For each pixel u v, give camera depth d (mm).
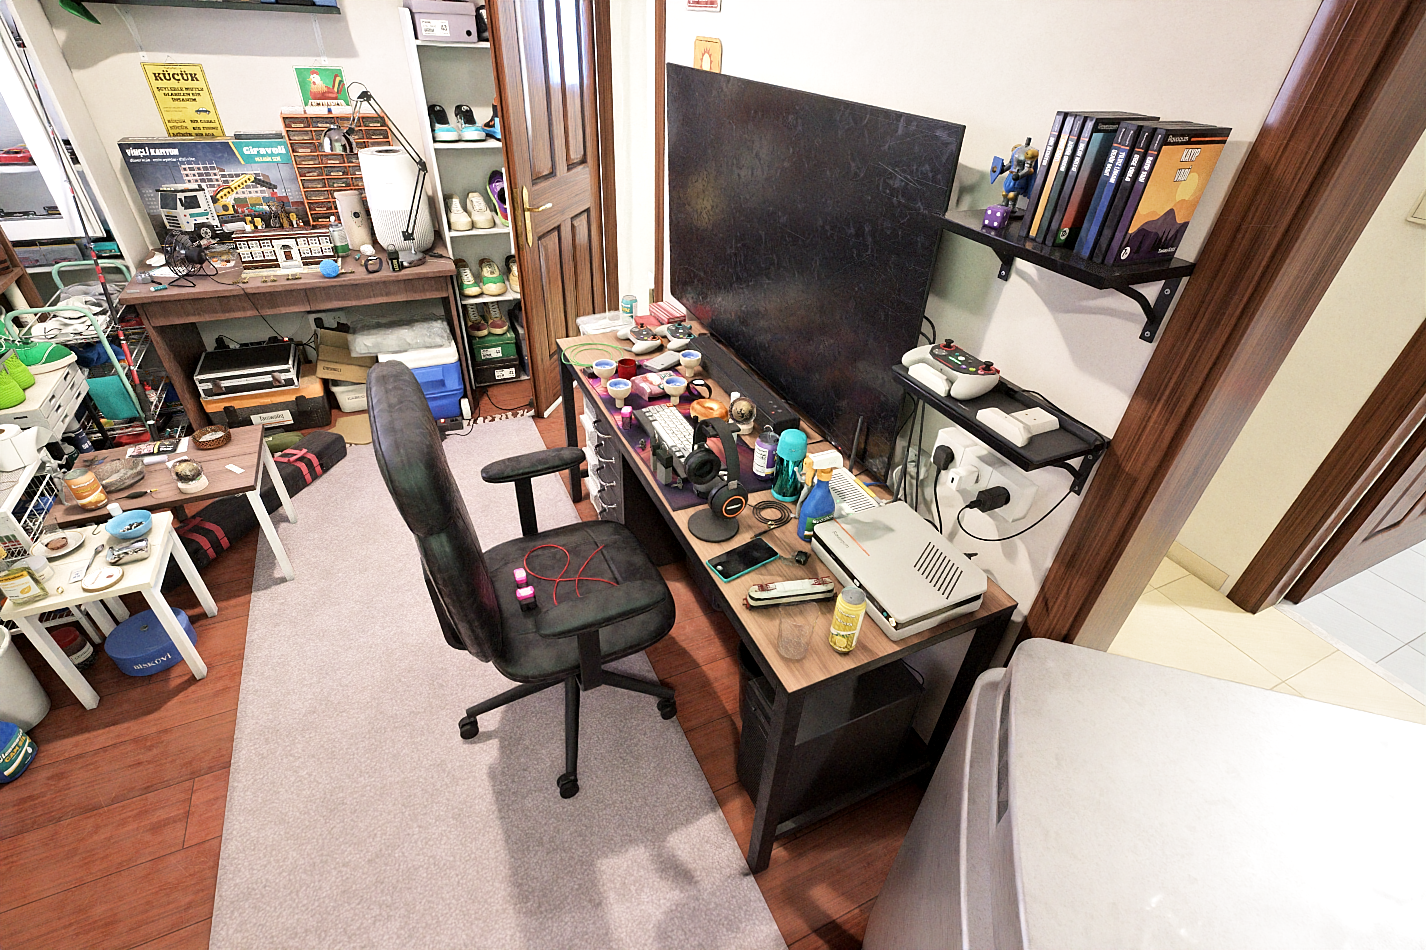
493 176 3120
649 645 1578
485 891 1502
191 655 1874
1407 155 836
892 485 1689
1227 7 848
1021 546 1347
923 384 1228
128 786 1662
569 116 2930
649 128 3691
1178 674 895
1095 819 724
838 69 1541
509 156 2555
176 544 1946
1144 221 881
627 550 1787
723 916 1484
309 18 2652
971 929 711
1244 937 635
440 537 1187
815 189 1554
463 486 2741
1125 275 882
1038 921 638
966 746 896
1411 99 772
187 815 1611
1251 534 2319
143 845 1550
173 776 1688
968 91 1230
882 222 1371
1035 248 964
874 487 1672
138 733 1780
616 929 1453
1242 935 636
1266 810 742
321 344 3079
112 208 2530
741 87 1741
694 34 2123
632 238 3708
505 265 3413
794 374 1851
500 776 1726
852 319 1545
